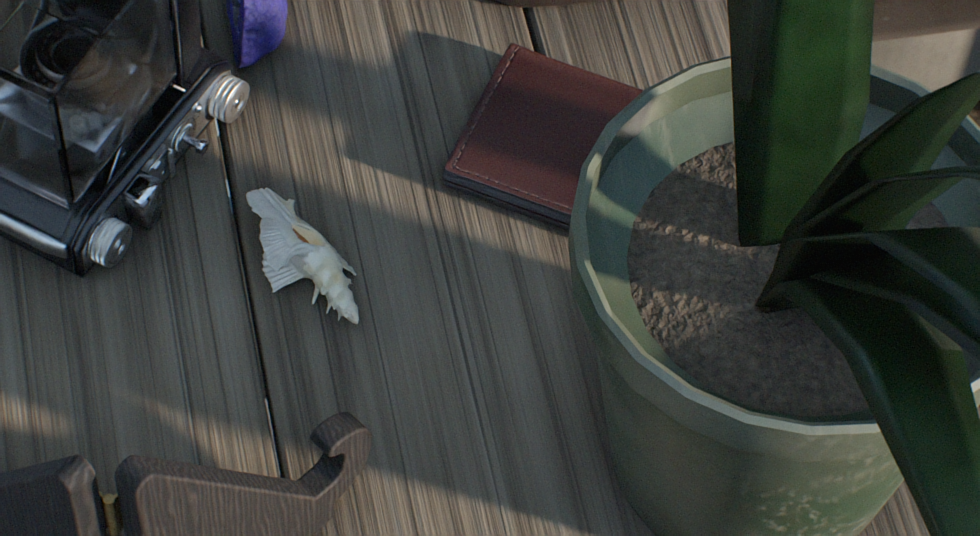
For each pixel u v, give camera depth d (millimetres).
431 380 1028
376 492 997
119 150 1048
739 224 902
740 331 886
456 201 1081
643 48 1135
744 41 859
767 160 873
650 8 1149
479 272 1060
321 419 1015
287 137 1097
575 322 1048
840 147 877
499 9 1144
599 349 912
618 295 892
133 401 1016
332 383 1025
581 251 873
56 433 1006
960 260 698
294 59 1122
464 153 1080
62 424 1008
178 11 1030
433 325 1044
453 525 990
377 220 1073
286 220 1050
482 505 996
